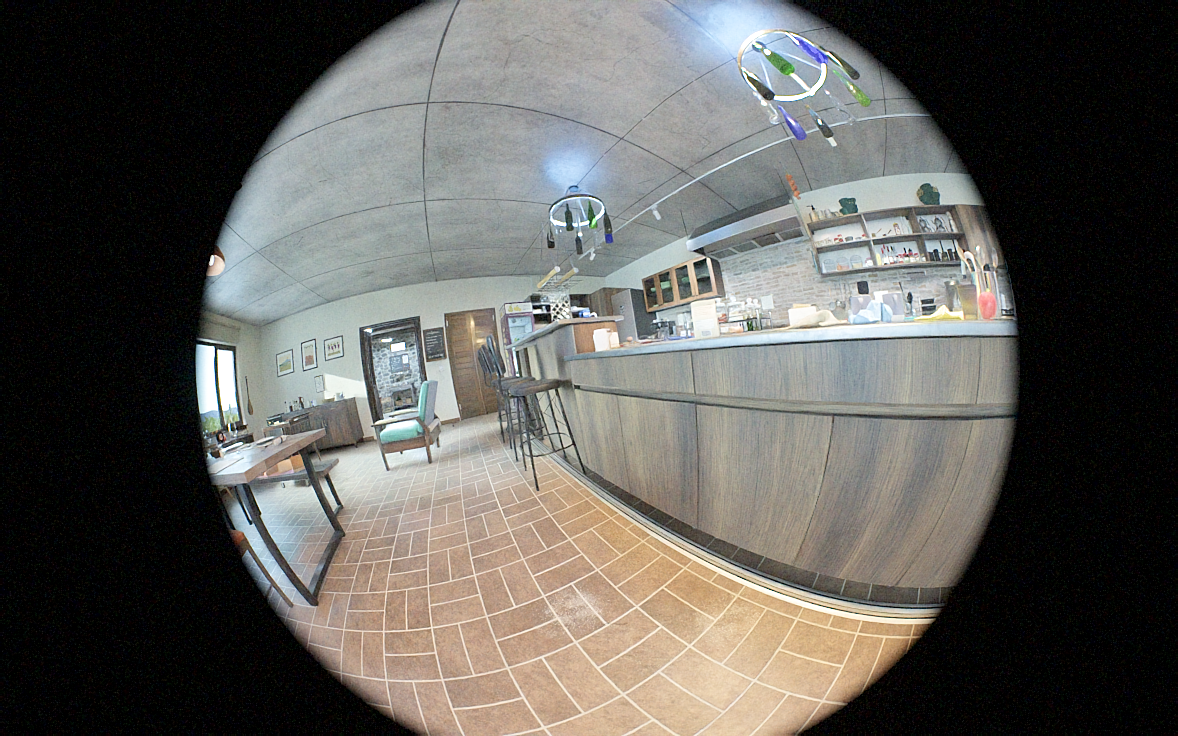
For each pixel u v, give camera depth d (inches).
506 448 95.04
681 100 36.15
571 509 50.32
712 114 40.14
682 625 17.56
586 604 23.64
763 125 38.81
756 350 22.81
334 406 83.50
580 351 64.94
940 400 5.41
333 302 89.90
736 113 37.04
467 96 23.95
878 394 11.80
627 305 174.98
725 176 75.61
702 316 33.59
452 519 44.42
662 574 28.09
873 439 12.12
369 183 34.11
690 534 36.17
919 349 7.55
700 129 48.53
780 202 68.61
